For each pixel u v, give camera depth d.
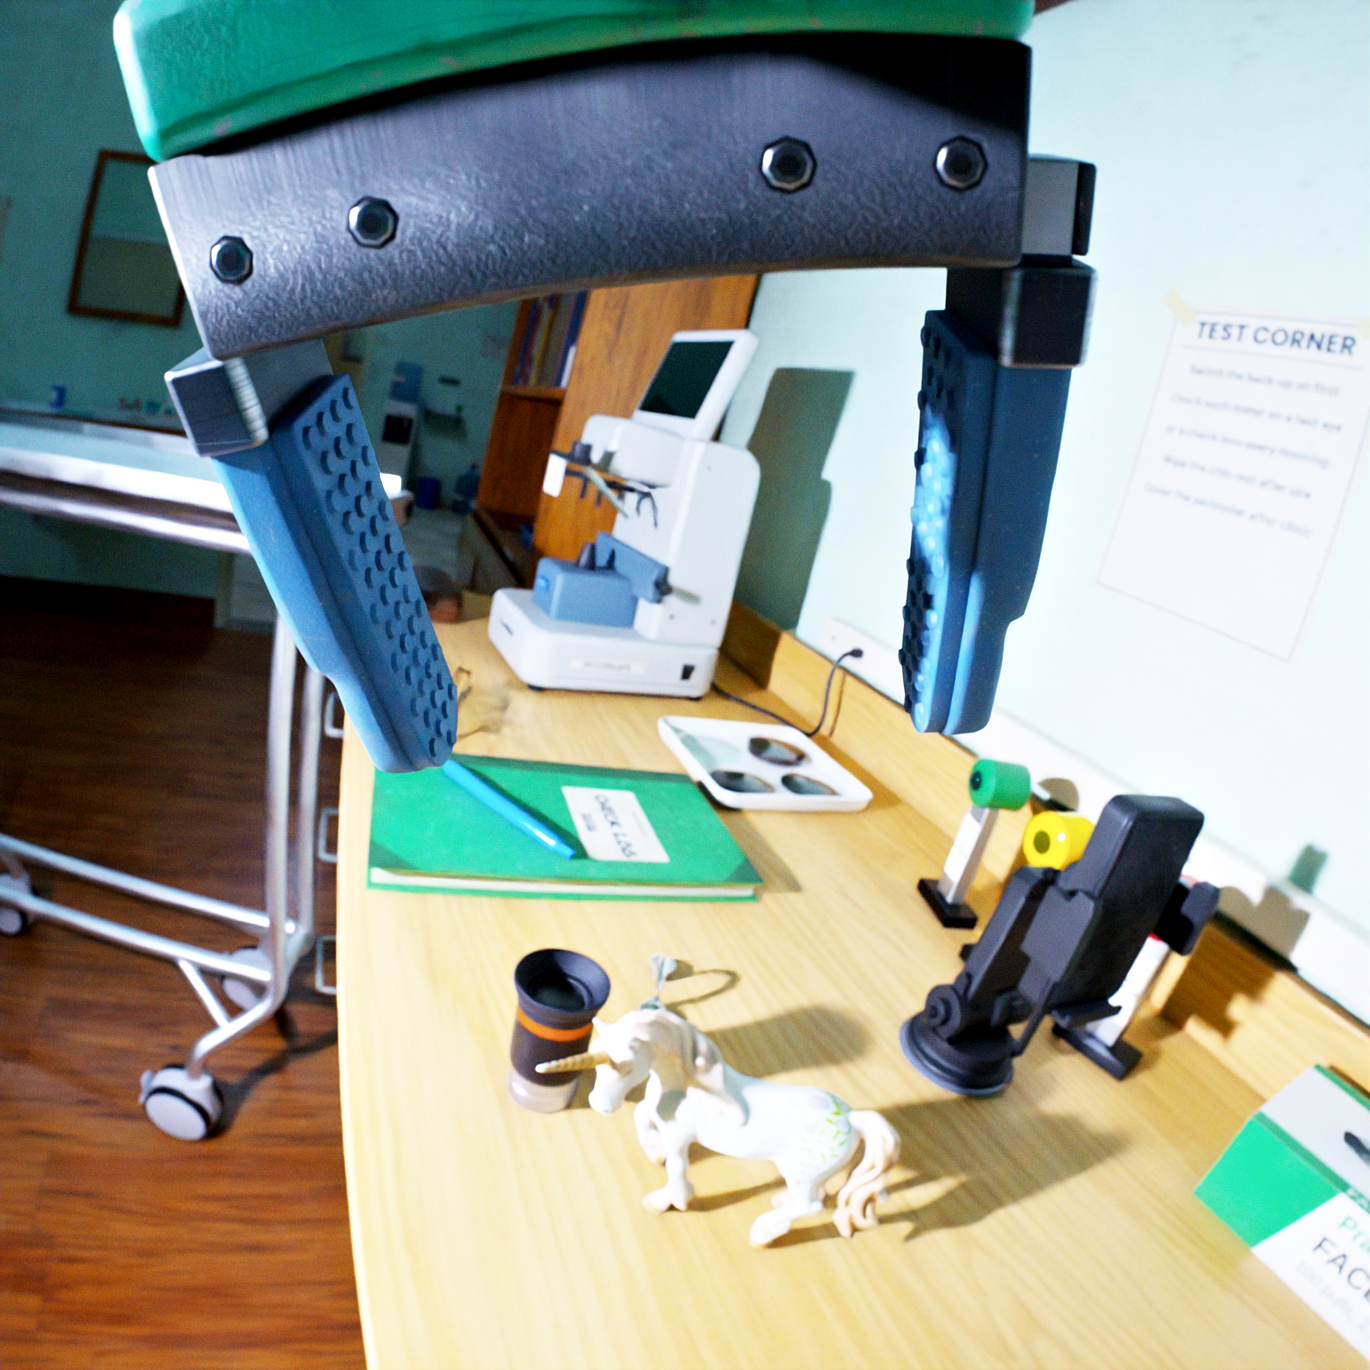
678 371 0.864
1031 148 0.715
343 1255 0.800
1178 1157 0.351
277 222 0.054
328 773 1.984
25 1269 0.584
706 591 0.876
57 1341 0.529
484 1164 0.276
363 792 0.529
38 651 2.077
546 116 0.051
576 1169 0.287
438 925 0.417
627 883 0.496
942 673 0.102
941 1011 0.385
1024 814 0.645
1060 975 0.299
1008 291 0.067
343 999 0.339
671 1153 0.267
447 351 6.567
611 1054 0.242
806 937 0.505
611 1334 0.218
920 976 0.488
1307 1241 0.262
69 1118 0.806
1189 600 0.553
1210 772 0.524
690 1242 0.265
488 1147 0.285
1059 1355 0.230
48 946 1.073
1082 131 0.649
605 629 0.862
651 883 0.502
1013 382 0.074
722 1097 0.259
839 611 0.993
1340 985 0.382
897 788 0.802
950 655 0.099
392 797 0.501
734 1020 0.407
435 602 0.947
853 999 0.449
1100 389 0.642
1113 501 0.627
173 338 2.301
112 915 1.213
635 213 0.057
